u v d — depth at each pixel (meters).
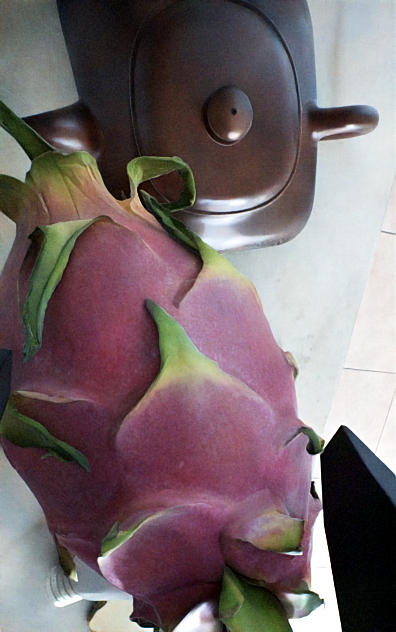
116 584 0.083
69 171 0.101
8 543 0.281
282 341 0.279
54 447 0.079
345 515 0.085
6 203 0.102
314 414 0.308
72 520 0.087
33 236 0.086
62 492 0.085
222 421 0.082
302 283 0.267
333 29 0.220
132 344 0.081
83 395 0.079
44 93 0.199
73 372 0.081
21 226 0.100
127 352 0.081
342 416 1.432
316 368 0.294
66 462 0.081
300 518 0.096
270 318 0.270
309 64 0.177
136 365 0.080
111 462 0.079
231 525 0.081
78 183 0.101
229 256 0.249
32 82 0.197
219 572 0.084
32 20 0.192
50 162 0.101
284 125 0.166
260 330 0.098
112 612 0.314
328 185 0.249
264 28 0.155
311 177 0.195
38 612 0.309
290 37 0.170
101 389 0.079
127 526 0.076
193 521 0.079
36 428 0.076
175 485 0.080
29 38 0.193
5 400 0.076
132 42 0.155
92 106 0.164
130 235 0.089
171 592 0.084
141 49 0.149
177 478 0.080
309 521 0.099
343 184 0.251
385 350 1.376
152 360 0.081
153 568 0.082
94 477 0.080
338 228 0.260
